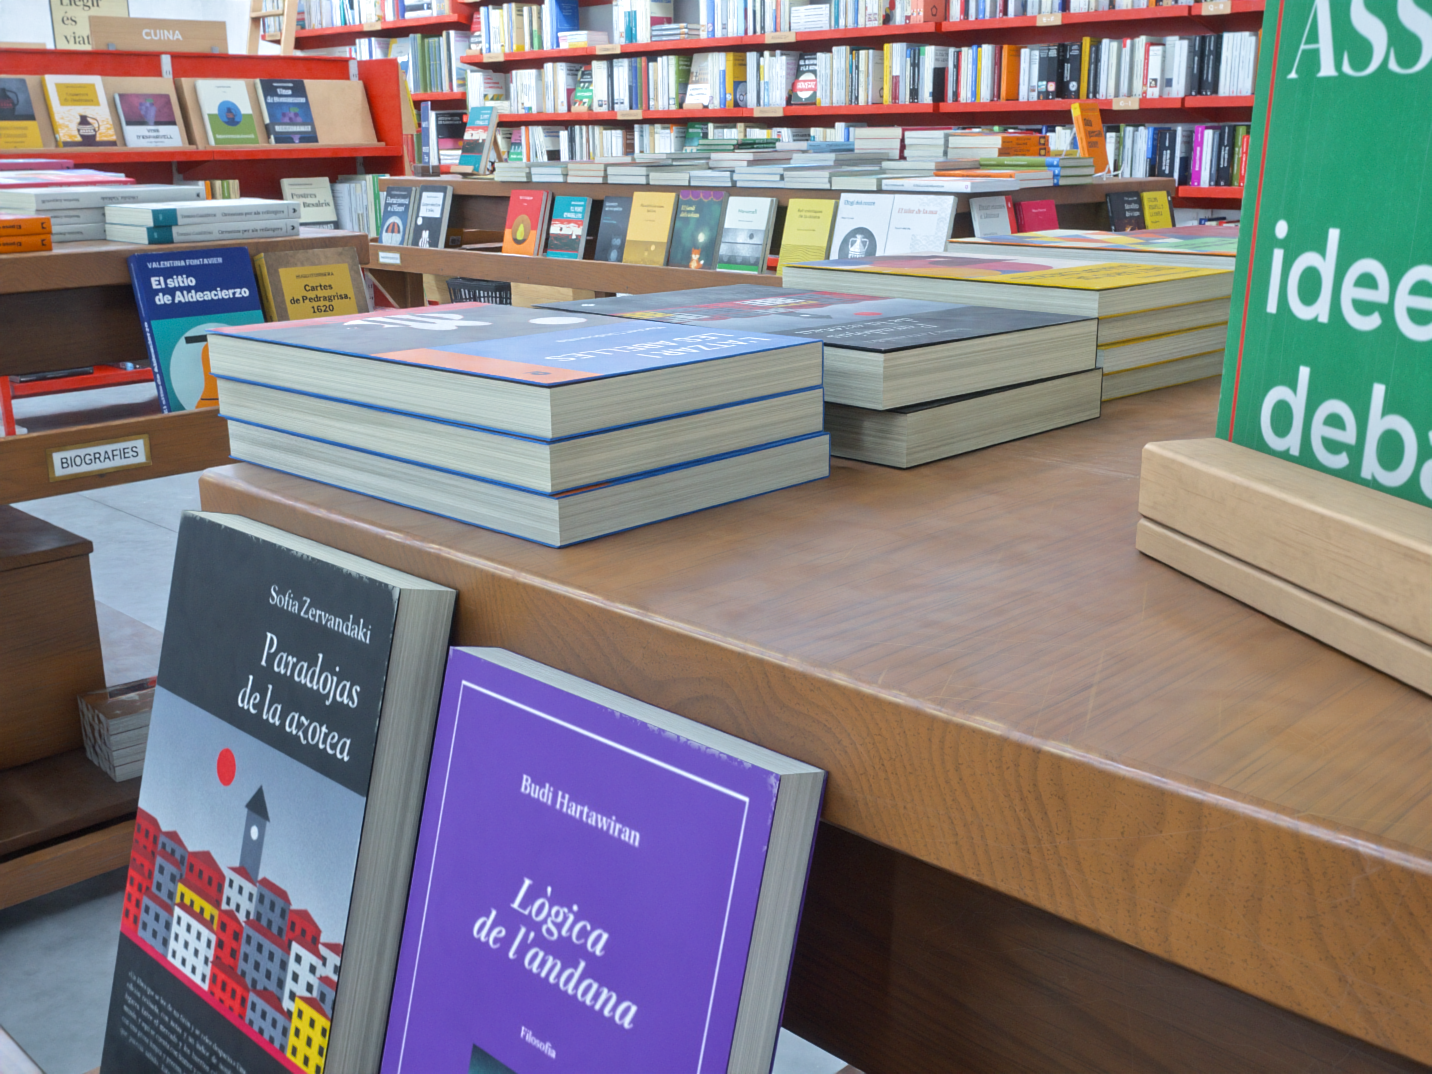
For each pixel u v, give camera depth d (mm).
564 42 7275
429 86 8109
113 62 5379
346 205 5838
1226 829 304
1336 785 307
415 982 465
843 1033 452
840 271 825
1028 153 3634
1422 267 386
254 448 616
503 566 472
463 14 7810
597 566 467
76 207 1946
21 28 9408
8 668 2138
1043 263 847
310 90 5844
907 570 459
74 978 1853
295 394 581
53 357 1823
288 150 5598
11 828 1978
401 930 497
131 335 1887
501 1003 436
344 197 5835
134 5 9876
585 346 556
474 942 446
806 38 6175
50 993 1821
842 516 524
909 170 3453
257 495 577
